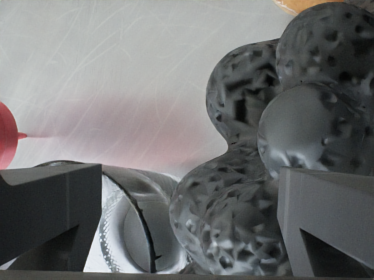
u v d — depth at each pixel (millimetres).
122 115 459
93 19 465
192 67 439
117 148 461
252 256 229
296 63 241
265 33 421
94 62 466
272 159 226
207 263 242
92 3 465
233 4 428
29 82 486
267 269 229
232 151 280
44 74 481
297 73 241
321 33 238
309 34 240
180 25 442
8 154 441
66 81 474
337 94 227
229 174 259
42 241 117
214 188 255
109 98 462
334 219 118
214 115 289
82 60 469
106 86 463
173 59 444
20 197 105
